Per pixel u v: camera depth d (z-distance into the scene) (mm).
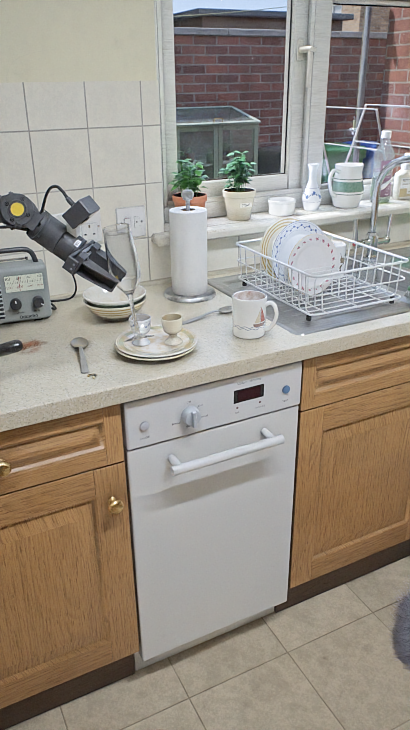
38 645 1390
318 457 1579
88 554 1363
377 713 1547
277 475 1533
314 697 1589
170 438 1334
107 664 1596
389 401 1624
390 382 1598
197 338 1375
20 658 1380
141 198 1708
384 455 1700
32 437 1189
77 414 1215
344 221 1995
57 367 1298
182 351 1309
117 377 1251
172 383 1265
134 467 1323
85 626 1433
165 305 1646
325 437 1574
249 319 1400
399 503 1815
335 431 1582
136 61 1575
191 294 1675
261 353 1351
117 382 1230
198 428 1358
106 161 1627
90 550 1363
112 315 1498
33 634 1372
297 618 1822
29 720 1541
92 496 1304
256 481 1507
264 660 1692
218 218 1939
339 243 1768
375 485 1732
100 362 1318
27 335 1464
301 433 1519
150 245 1772
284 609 1853
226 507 1493
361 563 1943
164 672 1661
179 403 1309
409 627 1753
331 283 1648
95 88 1547
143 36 1561
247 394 1384
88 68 1530
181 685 1625
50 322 1541
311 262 1626
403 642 1720
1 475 1153
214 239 1808
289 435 1500
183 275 1655
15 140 1508
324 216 1955
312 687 1615
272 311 1605
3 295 1490
